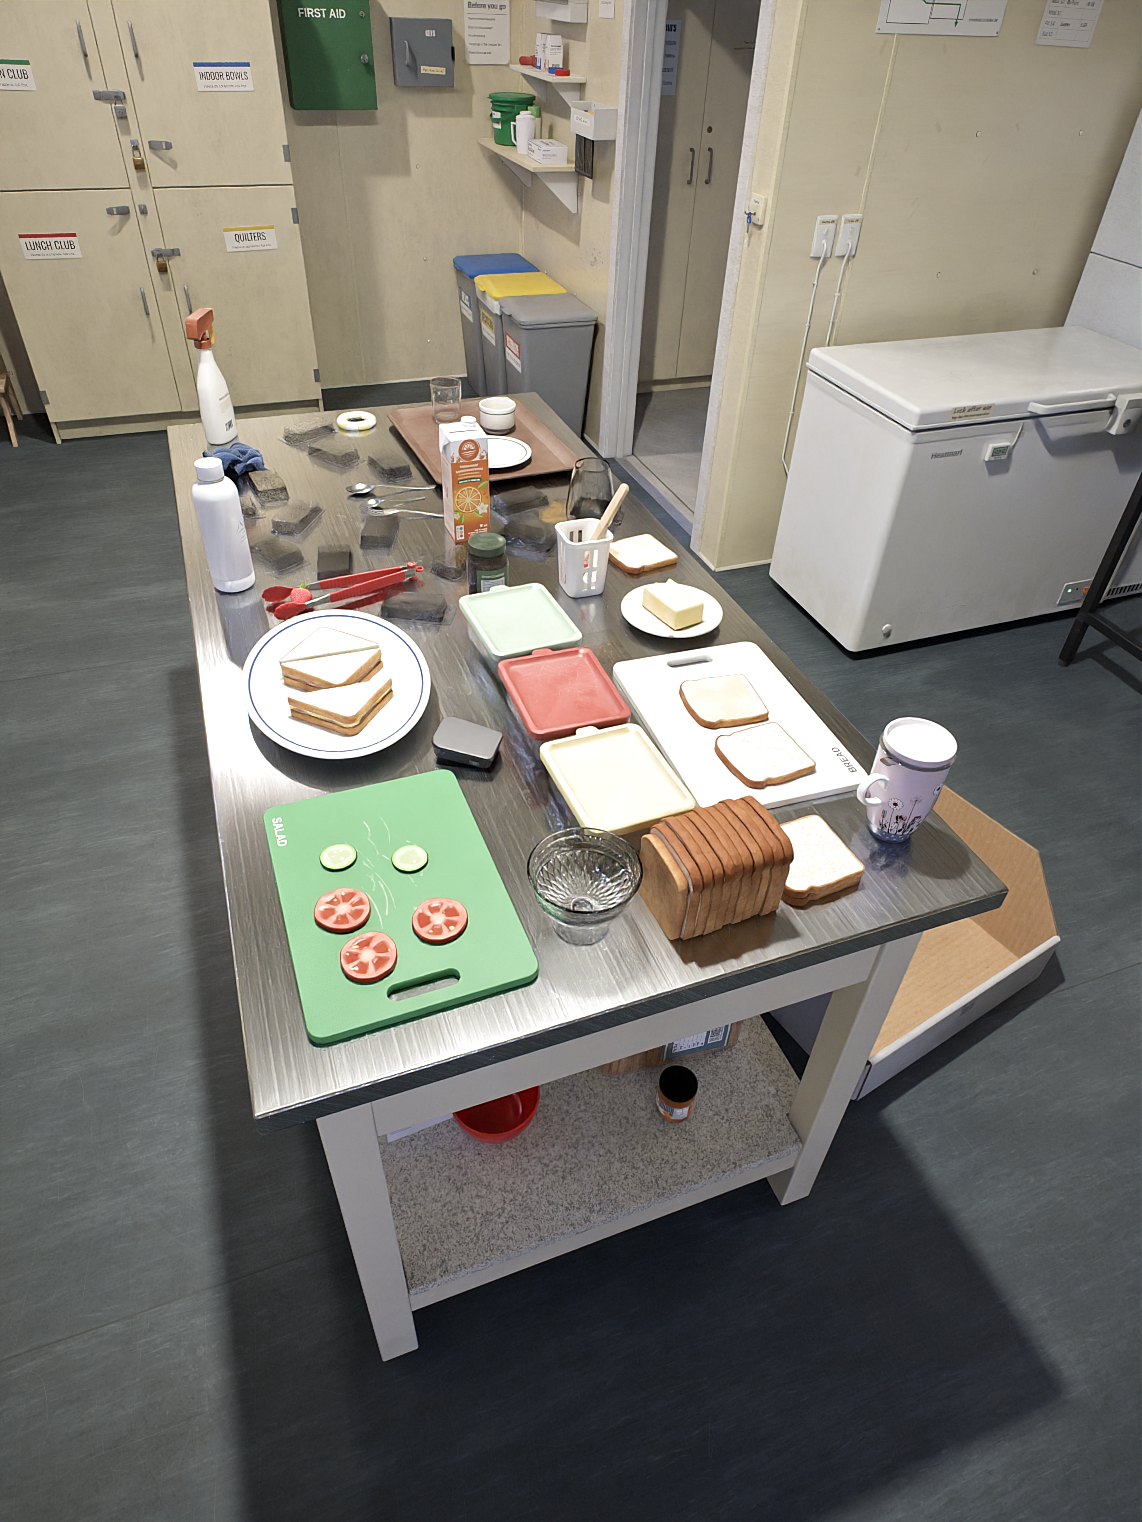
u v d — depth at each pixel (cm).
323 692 133.4
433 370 505.4
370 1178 113.2
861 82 265.9
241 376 431.8
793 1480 142.3
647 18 331.5
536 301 409.4
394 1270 131.4
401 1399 148.4
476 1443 144.4
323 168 431.0
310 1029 94.8
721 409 329.1
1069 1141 185.8
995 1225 172.7
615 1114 160.9
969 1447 146.4
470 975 100.6
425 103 429.4
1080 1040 203.7
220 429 205.9
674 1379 151.9
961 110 281.1
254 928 105.8
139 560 346.8
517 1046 97.1
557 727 124.7
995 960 219.0
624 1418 147.6
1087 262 323.5
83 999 202.2
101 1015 199.4
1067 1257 168.8
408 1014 97.0
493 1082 111.0
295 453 206.1
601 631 155.7
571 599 163.2
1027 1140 185.6
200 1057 192.7
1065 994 212.9
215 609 156.4
